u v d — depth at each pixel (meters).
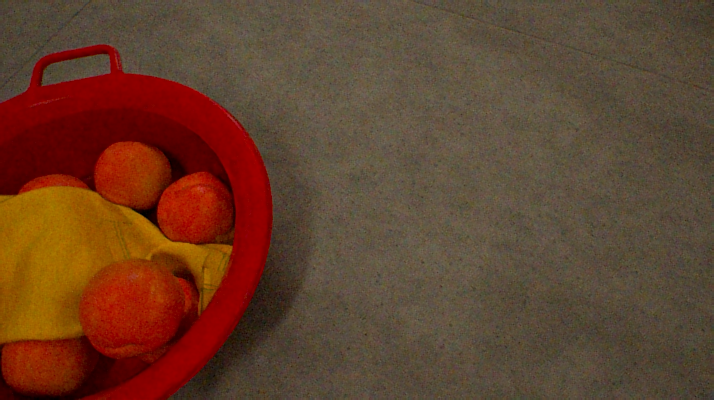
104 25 0.774
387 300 0.554
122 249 0.545
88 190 0.552
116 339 0.393
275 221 0.603
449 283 0.563
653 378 0.510
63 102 0.548
